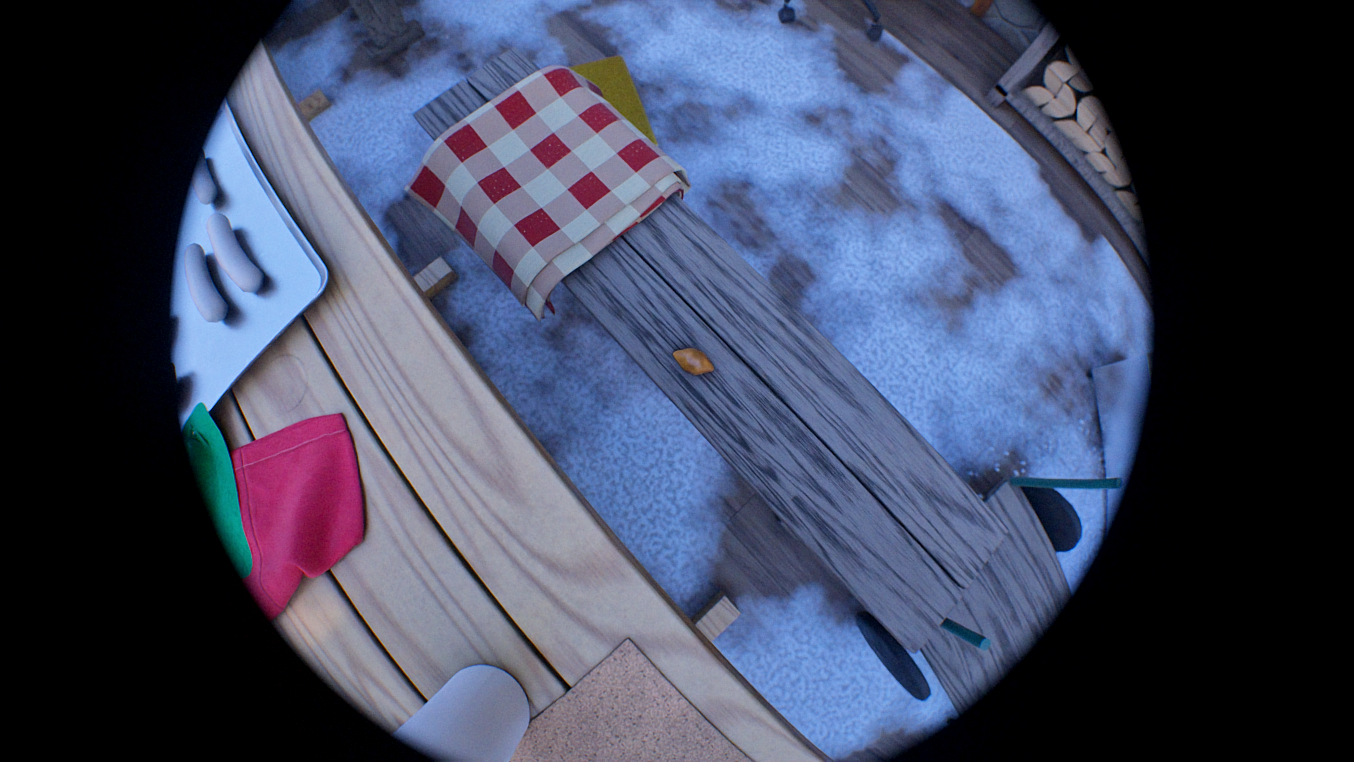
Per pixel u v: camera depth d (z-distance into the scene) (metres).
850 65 1.492
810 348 0.741
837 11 1.571
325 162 0.474
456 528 0.376
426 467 0.390
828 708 0.957
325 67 1.438
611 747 0.328
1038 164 1.417
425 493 0.383
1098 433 1.159
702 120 1.397
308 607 0.348
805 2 1.576
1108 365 1.116
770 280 1.255
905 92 1.470
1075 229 1.351
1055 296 1.276
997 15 1.550
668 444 1.124
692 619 1.001
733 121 1.401
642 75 1.442
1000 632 0.850
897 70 1.498
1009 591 0.876
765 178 1.345
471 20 1.501
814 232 1.301
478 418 0.403
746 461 0.688
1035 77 1.406
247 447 0.378
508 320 1.199
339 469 0.380
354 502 0.372
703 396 0.714
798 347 0.741
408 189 0.810
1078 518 0.856
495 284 1.226
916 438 0.705
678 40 1.491
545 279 0.744
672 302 0.755
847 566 0.649
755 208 1.316
